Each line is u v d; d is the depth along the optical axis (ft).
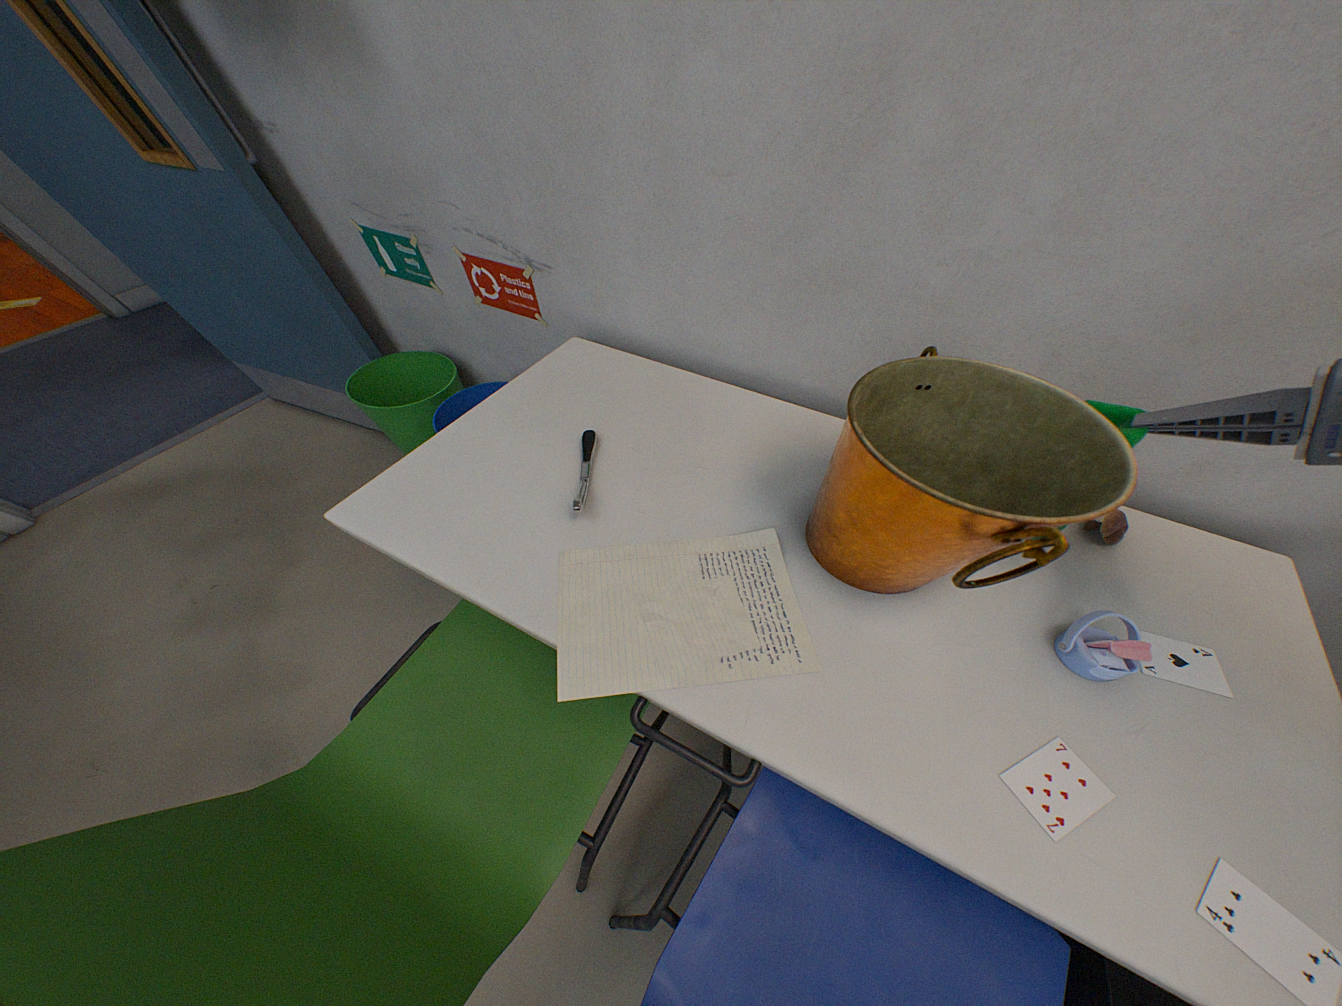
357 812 1.882
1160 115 1.208
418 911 1.547
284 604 4.135
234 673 3.731
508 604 1.670
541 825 1.951
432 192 2.642
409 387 4.337
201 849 1.396
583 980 2.634
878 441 1.731
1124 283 1.514
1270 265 1.329
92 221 3.934
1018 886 1.175
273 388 5.684
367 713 2.219
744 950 1.717
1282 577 1.791
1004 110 1.332
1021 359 1.855
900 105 1.427
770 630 1.616
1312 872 1.201
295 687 3.667
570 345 2.804
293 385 5.369
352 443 5.518
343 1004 1.141
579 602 1.677
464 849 1.869
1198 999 1.054
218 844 1.443
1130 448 1.162
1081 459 1.286
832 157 1.616
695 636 1.596
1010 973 1.679
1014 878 1.185
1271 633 1.638
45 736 3.413
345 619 4.049
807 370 2.397
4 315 7.338
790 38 1.424
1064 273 1.568
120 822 1.356
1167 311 1.520
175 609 4.089
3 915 1.000
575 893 2.879
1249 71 1.095
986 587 1.744
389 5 1.917
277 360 4.952
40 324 7.177
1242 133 1.170
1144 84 1.181
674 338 2.660
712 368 2.708
